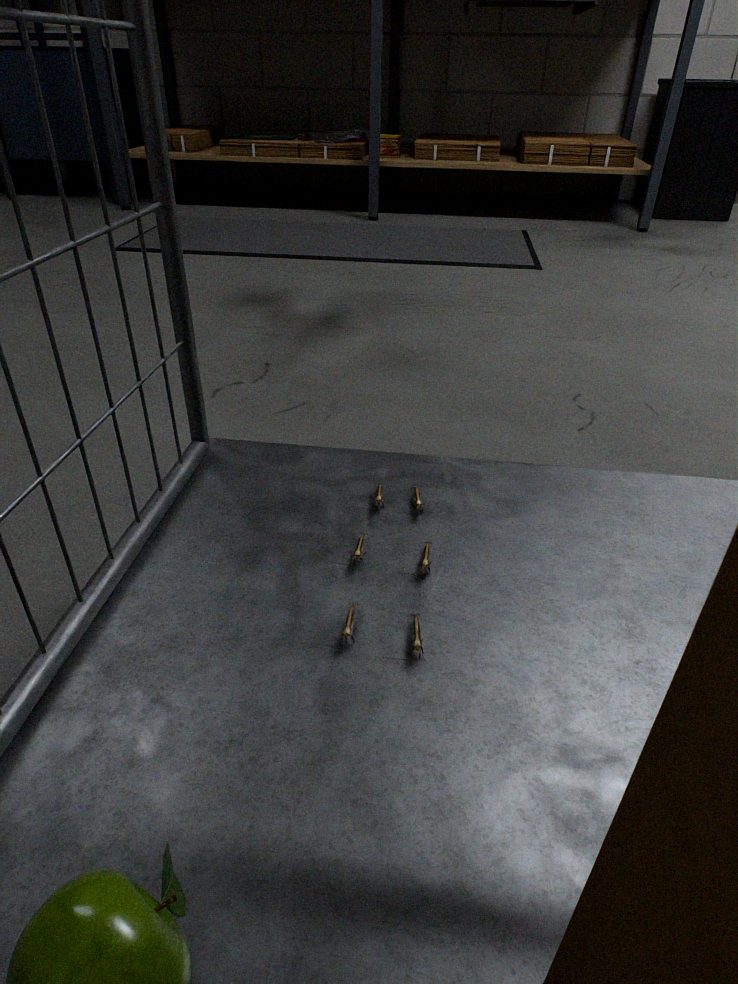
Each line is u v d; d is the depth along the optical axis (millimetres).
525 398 1306
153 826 392
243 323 1654
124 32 3113
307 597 561
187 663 498
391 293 1885
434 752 437
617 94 2988
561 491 706
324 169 3331
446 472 735
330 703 469
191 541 624
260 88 3169
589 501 690
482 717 461
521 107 3064
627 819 215
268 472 730
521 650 514
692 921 163
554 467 747
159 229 616
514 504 684
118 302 1782
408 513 652
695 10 2220
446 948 340
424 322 1679
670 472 1076
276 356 1473
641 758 207
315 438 1156
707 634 167
